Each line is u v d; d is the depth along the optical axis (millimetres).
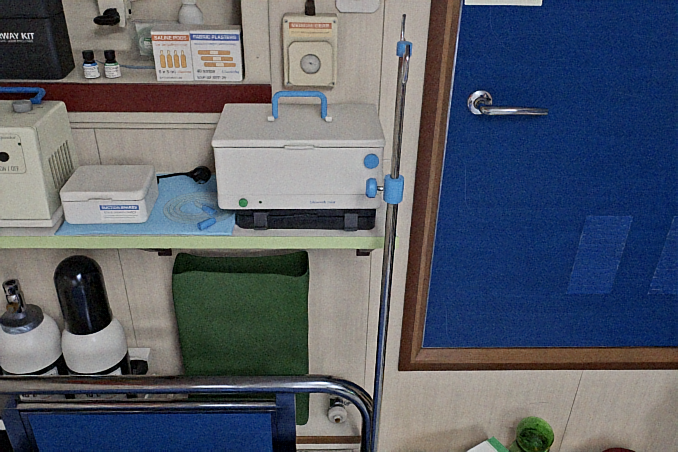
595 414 1742
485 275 1497
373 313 1536
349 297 1509
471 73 1239
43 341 1358
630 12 1185
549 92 1263
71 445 1288
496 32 1198
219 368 1431
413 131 1289
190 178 1286
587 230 1439
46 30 1174
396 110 883
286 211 1091
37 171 1049
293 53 1144
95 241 1084
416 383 1663
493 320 1570
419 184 1338
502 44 1211
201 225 1090
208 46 1201
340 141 1012
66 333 1352
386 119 1274
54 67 1211
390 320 1549
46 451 1296
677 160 1350
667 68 1243
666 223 1433
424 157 1305
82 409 1228
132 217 1105
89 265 1291
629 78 1252
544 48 1217
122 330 1409
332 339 1577
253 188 1050
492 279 1503
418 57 1210
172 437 1283
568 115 1290
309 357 1606
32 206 1074
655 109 1288
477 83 1250
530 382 1672
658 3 1178
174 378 1202
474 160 1338
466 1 1166
